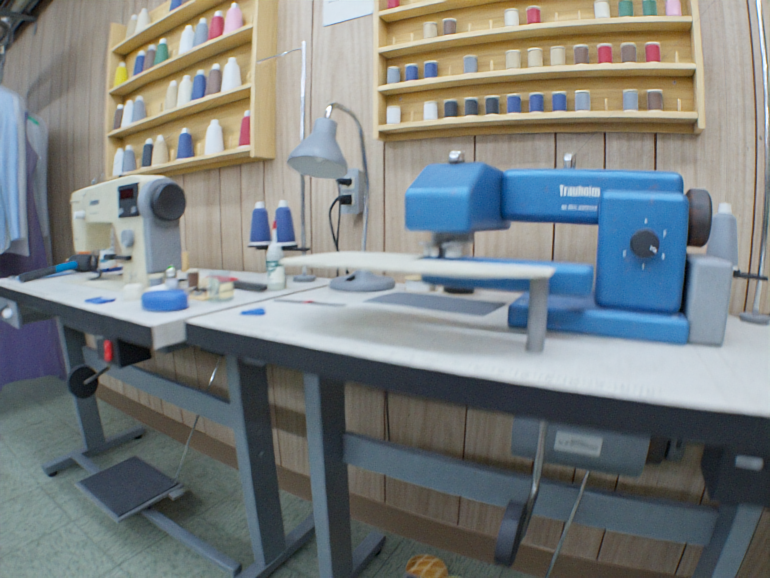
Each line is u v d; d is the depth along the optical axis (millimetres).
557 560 969
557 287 512
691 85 668
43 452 1471
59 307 808
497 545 450
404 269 476
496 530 1044
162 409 1721
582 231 836
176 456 1573
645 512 609
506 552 444
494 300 815
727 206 610
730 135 660
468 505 1072
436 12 879
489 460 1022
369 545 1086
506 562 448
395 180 1018
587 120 764
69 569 913
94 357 1382
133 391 1831
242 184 1261
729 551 490
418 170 985
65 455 1396
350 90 1032
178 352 1574
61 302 797
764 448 301
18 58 2191
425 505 1138
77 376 903
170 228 953
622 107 741
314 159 826
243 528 1194
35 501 1163
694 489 789
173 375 1622
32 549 949
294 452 1348
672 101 693
